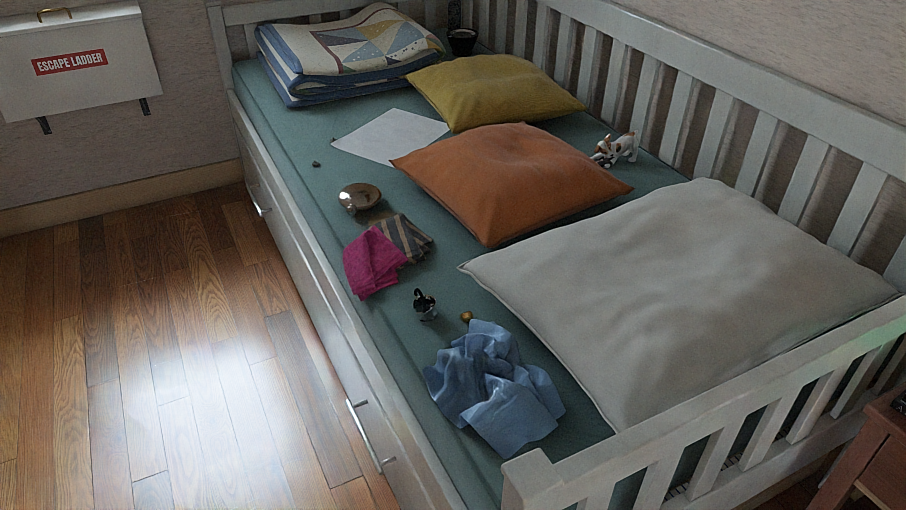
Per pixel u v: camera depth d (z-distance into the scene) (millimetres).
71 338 1802
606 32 1674
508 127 1477
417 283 1203
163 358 1745
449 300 1165
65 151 2138
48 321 1857
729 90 1367
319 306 1598
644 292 971
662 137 1672
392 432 1200
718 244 1080
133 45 1901
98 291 1966
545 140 1427
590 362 921
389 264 1209
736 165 1475
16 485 1427
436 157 1394
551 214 1290
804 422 1000
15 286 1982
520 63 1794
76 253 2120
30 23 1777
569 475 695
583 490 720
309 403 1625
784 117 1263
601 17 1675
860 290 1045
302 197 1517
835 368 894
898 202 1155
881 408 875
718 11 1397
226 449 1513
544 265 1039
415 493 1162
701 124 1537
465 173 1314
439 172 1356
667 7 1528
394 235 1275
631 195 1456
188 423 1572
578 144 1652
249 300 1938
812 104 1200
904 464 870
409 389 1079
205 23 2115
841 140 1167
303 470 1469
